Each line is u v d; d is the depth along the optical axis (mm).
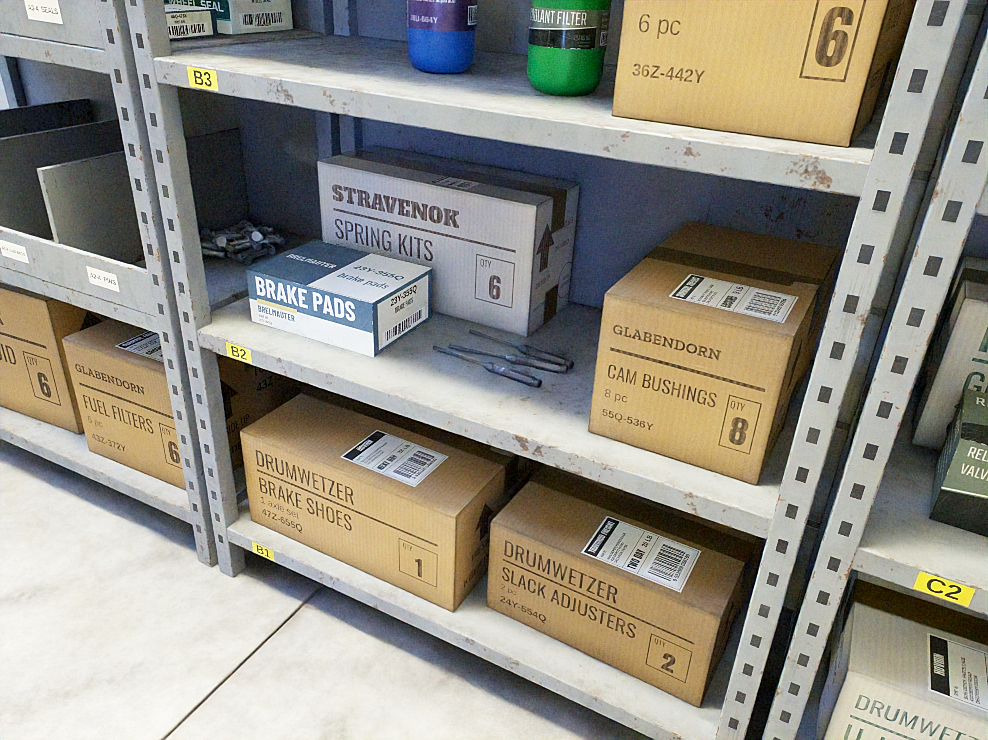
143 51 1060
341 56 1162
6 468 1772
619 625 1159
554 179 1305
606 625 1173
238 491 1538
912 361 753
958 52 1024
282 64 1067
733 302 925
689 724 1121
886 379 771
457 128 884
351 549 1346
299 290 1210
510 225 1208
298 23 1457
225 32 1328
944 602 1076
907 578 848
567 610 1203
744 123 784
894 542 869
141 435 1523
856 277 746
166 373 1334
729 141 760
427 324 1306
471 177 1296
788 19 731
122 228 1443
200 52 1125
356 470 1278
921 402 1058
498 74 1078
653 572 1126
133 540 1581
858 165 709
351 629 1401
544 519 1220
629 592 1124
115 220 1426
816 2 716
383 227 1331
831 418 813
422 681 1310
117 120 1629
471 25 1035
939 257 706
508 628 1260
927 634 1022
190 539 1590
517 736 1228
